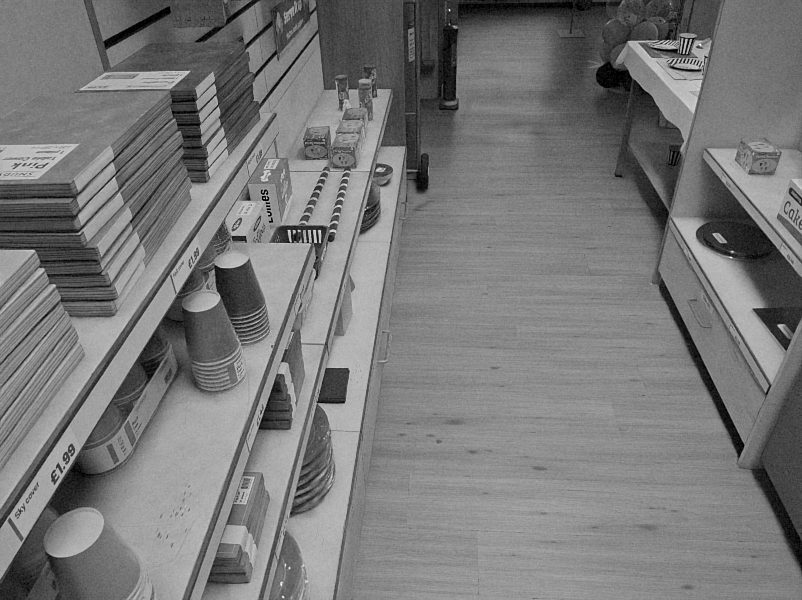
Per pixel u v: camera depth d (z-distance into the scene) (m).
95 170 0.601
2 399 0.479
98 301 0.636
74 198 0.569
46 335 0.537
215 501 0.784
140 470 0.828
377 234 2.495
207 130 0.898
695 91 2.566
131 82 0.866
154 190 0.738
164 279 0.700
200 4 1.173
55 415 0.527
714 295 2.110
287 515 1.117
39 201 0.563
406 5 3.201
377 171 2.856
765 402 1.766
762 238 2.340
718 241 2.331
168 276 0.709
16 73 0.885
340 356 1.891
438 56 4.727
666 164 3.266
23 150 0.622
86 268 0.609
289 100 2.425
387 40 2.941
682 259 2.416
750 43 2.139
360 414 1.692
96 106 0.731
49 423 0.519
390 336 2.146
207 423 0.894
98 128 0.669
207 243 0.824
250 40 1.932
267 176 1.901
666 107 2.644
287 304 1.128
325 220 1.974
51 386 0.539
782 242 1.802
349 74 3.047
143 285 0.687
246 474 1.066
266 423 1.243
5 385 0.486
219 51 0.995
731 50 2.157
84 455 0.793
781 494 1.710
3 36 0.857
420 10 4.547
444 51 4.540
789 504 1.669
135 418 0.853
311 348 1.460
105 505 0.783
